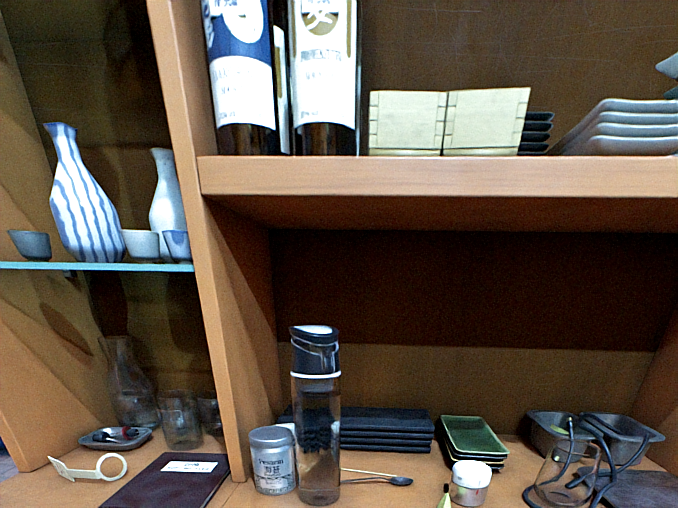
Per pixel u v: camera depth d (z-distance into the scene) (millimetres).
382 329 772
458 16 541
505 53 557
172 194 589
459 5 535
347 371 822
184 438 819
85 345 769
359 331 777
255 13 381
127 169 661
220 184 427
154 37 368
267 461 570
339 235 691
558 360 780
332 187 421
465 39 552
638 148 401
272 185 424
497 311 739
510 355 781
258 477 594
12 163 600
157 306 778
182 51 380
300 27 379
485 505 589
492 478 673
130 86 604
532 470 705
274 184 423
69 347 730
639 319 729
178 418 911
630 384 795
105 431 807
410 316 755
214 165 418
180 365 841
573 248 677
